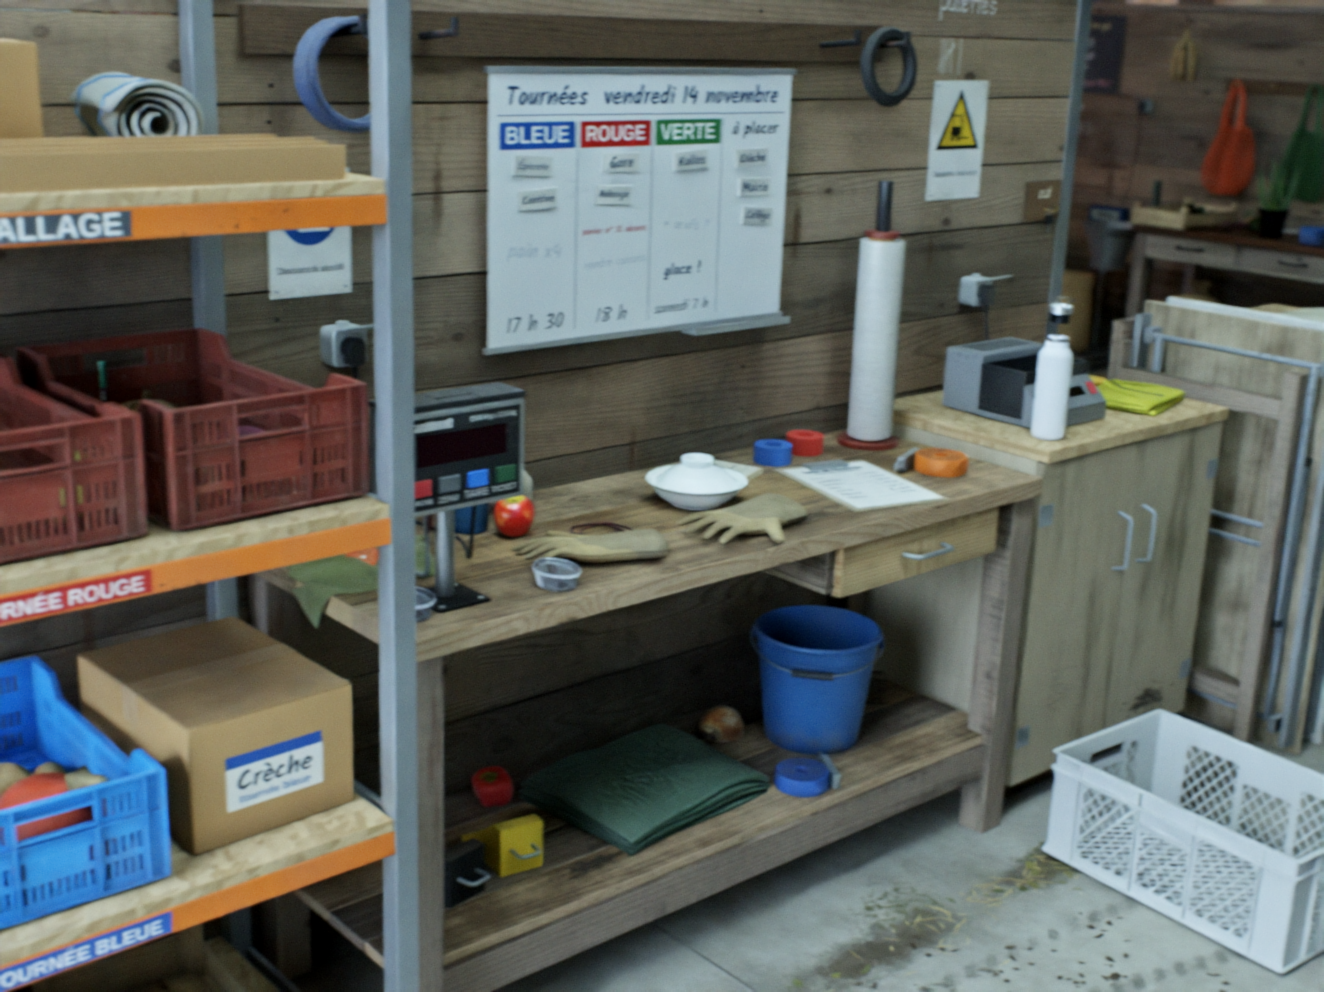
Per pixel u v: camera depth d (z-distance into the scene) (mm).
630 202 3217
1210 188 8518
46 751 2585
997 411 3779
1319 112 8001
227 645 2572
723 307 3461
